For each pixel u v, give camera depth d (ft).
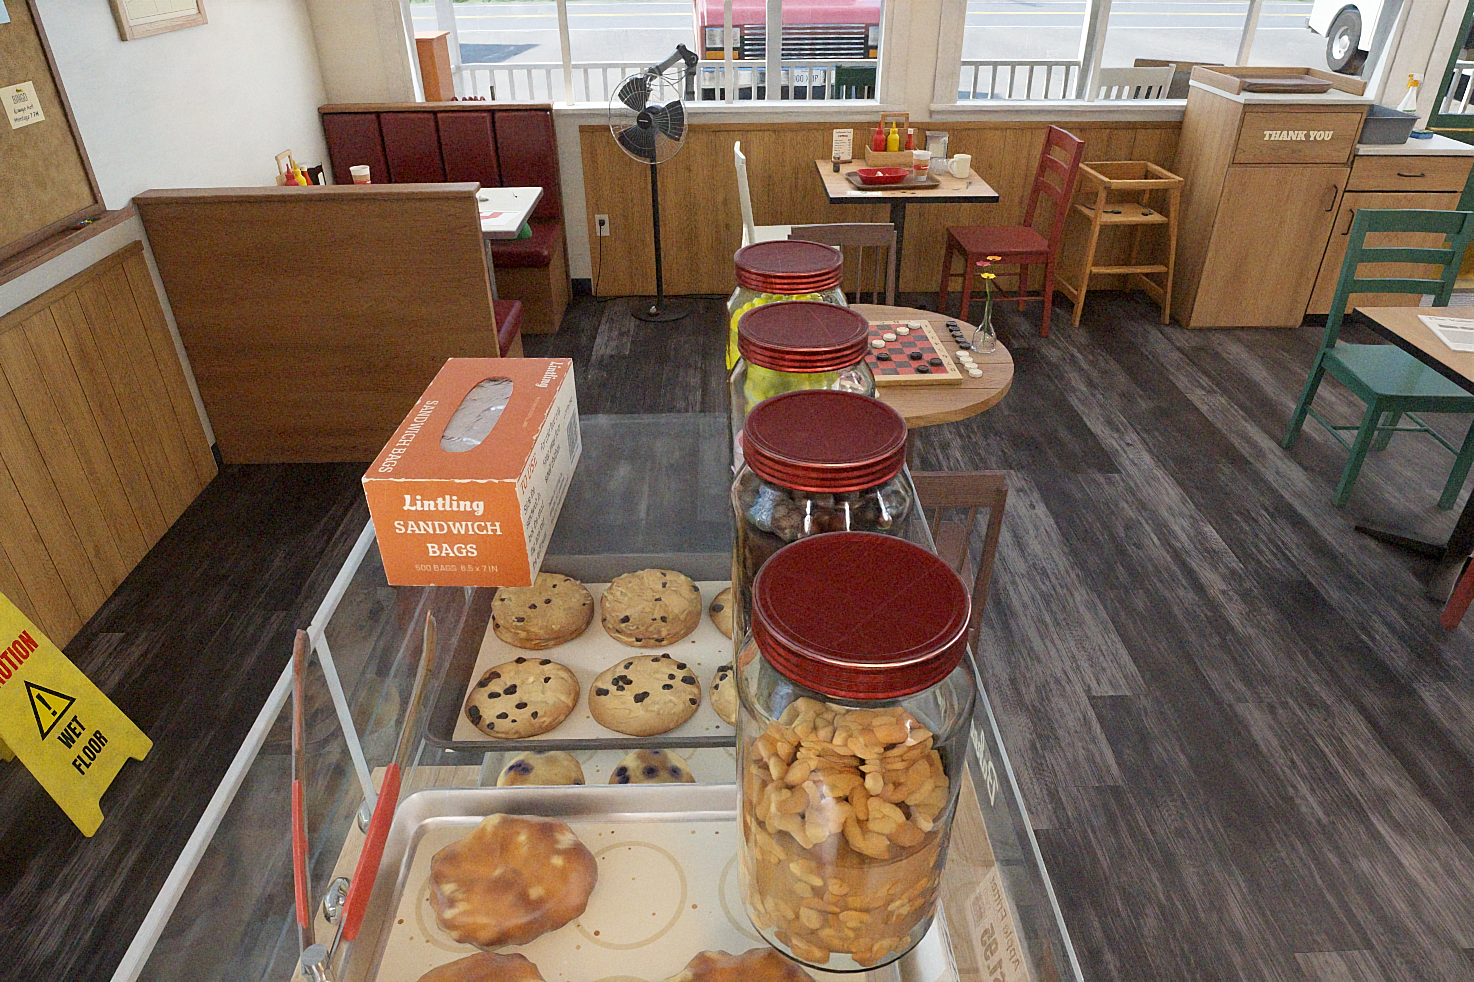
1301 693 8.292
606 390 13.698
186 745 7.828
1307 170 14.224
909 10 14.709
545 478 2.156
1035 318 16.074
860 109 15.415
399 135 15.029
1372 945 6.228
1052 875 6.735
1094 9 22.260
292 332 10.975
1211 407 13.148
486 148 15.175
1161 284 16.502
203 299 10.729
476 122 14.957
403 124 14.941
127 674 8.572
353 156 15.182
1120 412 13.023
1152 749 7.751
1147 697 8.270
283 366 11.202
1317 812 7.179
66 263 9.039
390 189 10.175
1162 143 15.900
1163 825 7.097
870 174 14.371
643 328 15.751
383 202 10.201
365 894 1.365
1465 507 9.635
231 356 11.115
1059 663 8.658
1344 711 8.096
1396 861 6.789
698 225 16.479
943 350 8.580
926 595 1.117
